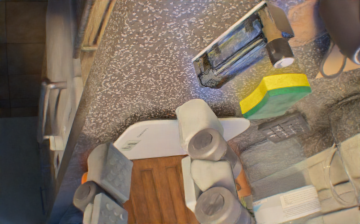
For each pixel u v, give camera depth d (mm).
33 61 1838
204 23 291
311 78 472
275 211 721
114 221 128
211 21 291
